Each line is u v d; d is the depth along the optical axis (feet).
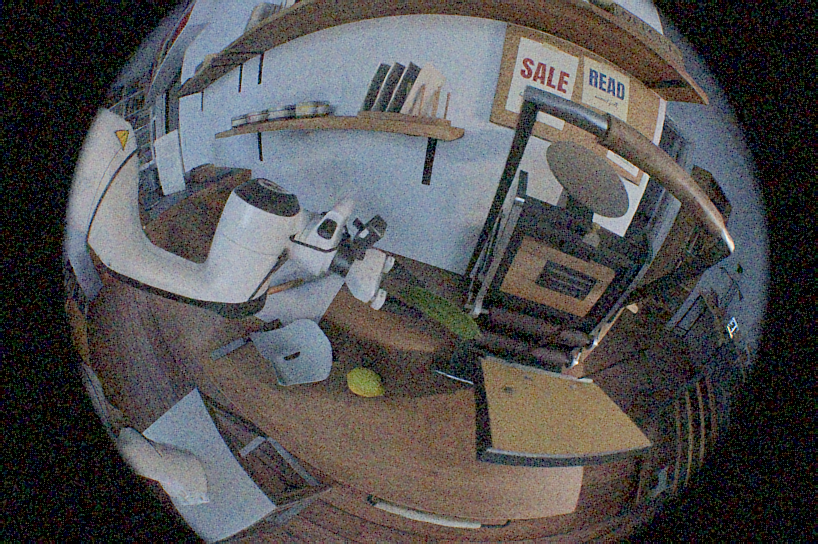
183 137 2.544
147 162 3.914
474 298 1.303
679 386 2.710
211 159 2.551
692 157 1.986
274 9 0.631
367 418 1.028
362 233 0.951
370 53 1.210
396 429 0.999
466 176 1.624
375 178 1.893
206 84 1.515
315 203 2.294
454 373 1.262
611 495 1.131
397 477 0.766
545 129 1.164
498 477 0.765
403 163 1.731
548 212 0.910
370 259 1.157
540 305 1.150
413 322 1.635
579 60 0.736
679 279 0.502
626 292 0.856
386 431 0.982
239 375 1.014
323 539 1.017
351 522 1.443
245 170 2.270
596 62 0.675
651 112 0.651
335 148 1.832
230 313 0.644
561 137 1.147
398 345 1.460
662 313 4.524
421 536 1.350
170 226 1.385
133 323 2.329
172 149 1.223
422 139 1.563
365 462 0.814
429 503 0.646
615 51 0.462
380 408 1.090
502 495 0.662
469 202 1.738
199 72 0.962
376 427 0.993
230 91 1.665
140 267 0.290
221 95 1.725
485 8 0.663
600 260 0.915
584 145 1.102
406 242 2.180
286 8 0.574
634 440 0.295
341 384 1.169
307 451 0.788
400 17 0.948
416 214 1.968
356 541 1.137
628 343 4.569
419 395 1.188
